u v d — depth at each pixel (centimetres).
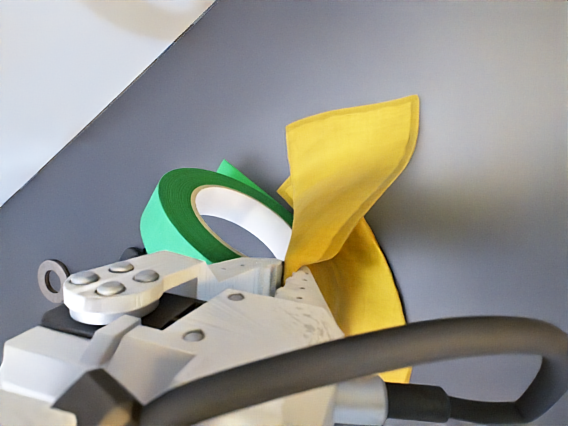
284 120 26.2
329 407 6.6
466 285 22.9
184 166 30.4
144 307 8.2
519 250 21.5
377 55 23.1
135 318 7.6
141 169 32.3
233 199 24.7
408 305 24.5
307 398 5.8
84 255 36.9
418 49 22.1
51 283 39.6
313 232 15.0
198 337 6.9
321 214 16.5
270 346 6.8
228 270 12.8
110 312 7.6
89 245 36.4
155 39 27.7
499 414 7.9
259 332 7.2
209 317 7.7
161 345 6.5
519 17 20.0
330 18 23.9
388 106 22.9
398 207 23.9
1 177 35.5
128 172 33.0
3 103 26.3
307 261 14.1
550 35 19.6
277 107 26.3
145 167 32.1
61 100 29.0
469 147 21.8
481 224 22.1
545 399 6.8
